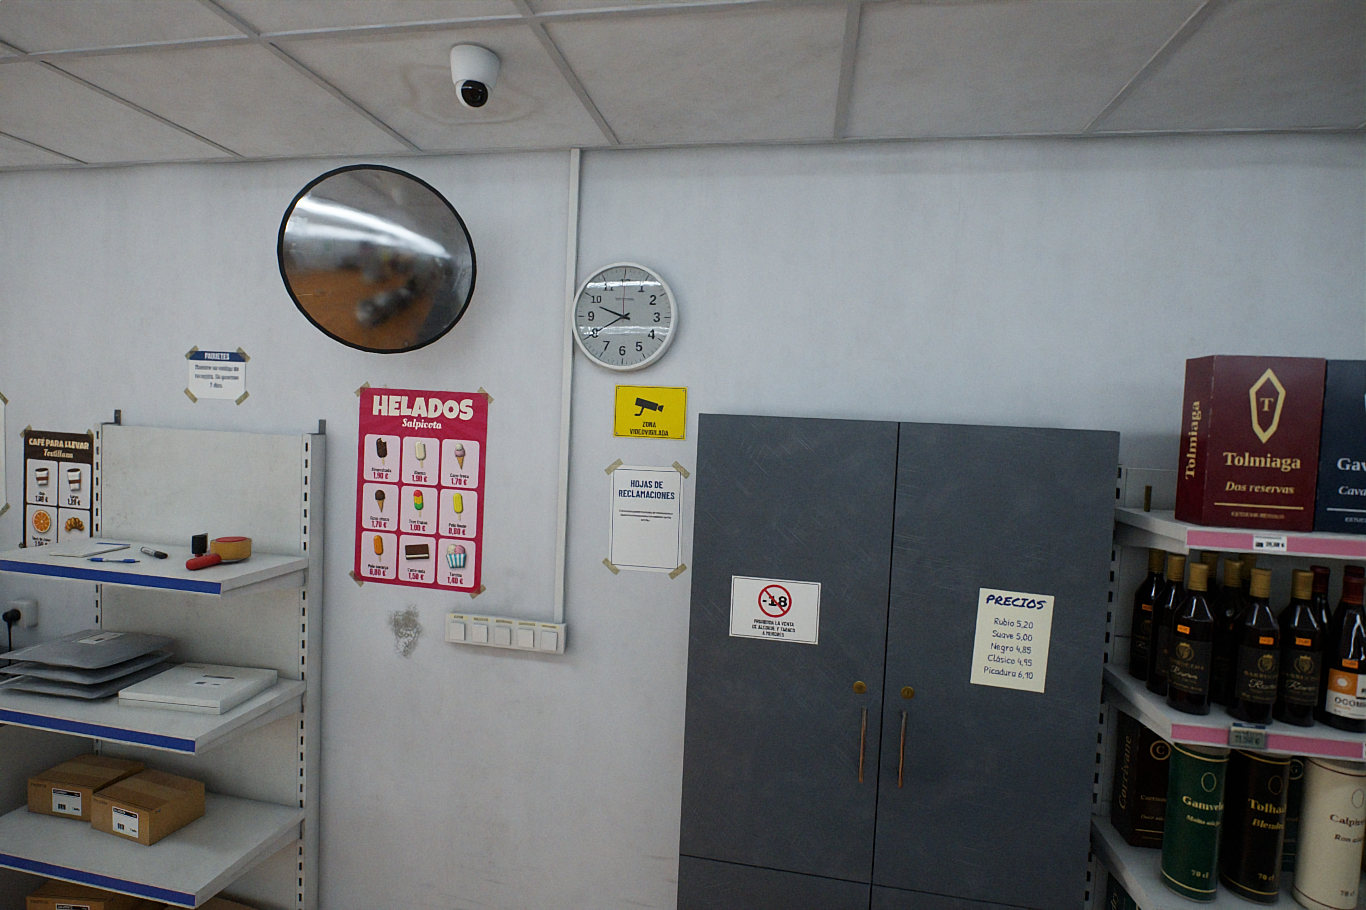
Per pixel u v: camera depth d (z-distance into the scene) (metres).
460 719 1.970
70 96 1.641
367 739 2.028
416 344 1.752
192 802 1.905
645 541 1.851
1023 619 1.404
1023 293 1.660
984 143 1.664
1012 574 1.406
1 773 1.922
